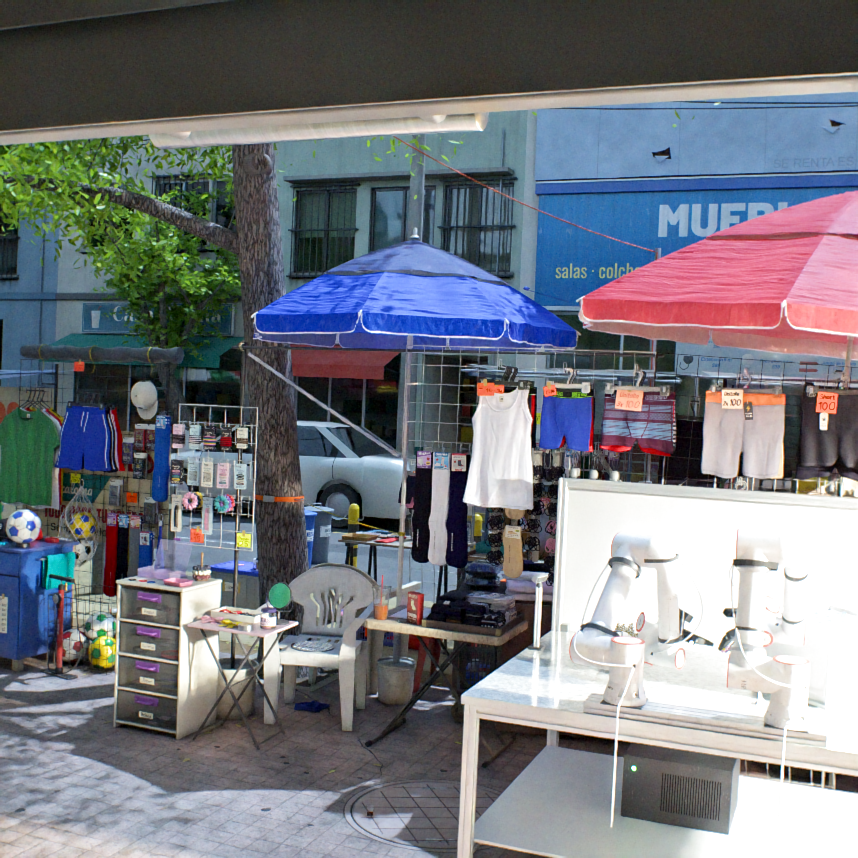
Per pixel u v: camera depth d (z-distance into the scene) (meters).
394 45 0.423
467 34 0.412
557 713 3.705
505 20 0.406
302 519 6.972
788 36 0.367
